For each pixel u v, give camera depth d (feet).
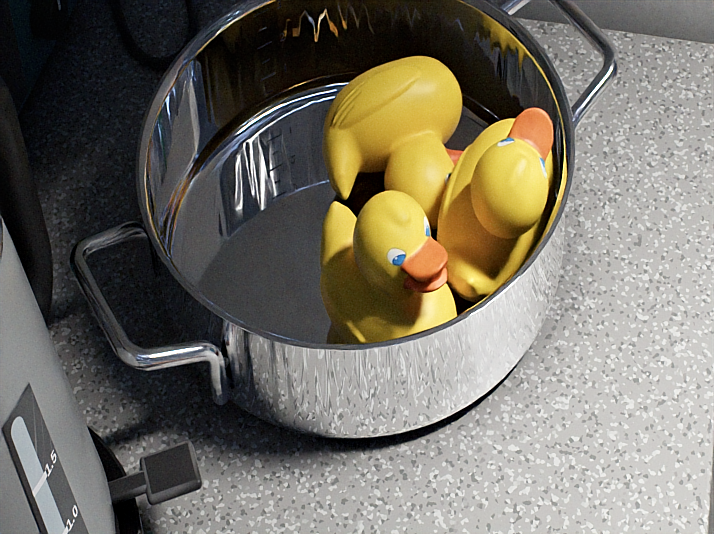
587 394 2.796
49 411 2.259
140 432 2.799
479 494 2.684
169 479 2.568
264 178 3.142
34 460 2.223
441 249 2.668
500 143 2.725
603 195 3.077
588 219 3.042
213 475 2.737
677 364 2.824
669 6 3.359
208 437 2.786
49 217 3.124
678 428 2.741
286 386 2.669
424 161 2.942
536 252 2.660
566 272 2.966
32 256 2.646
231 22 3.070
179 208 3.088
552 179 2.863
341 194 2.997
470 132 3.187
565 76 3.282
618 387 2.801
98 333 2.940
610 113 3.211
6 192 2.534
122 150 3.224
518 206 2.687
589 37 3.009
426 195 2.933
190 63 3.014
